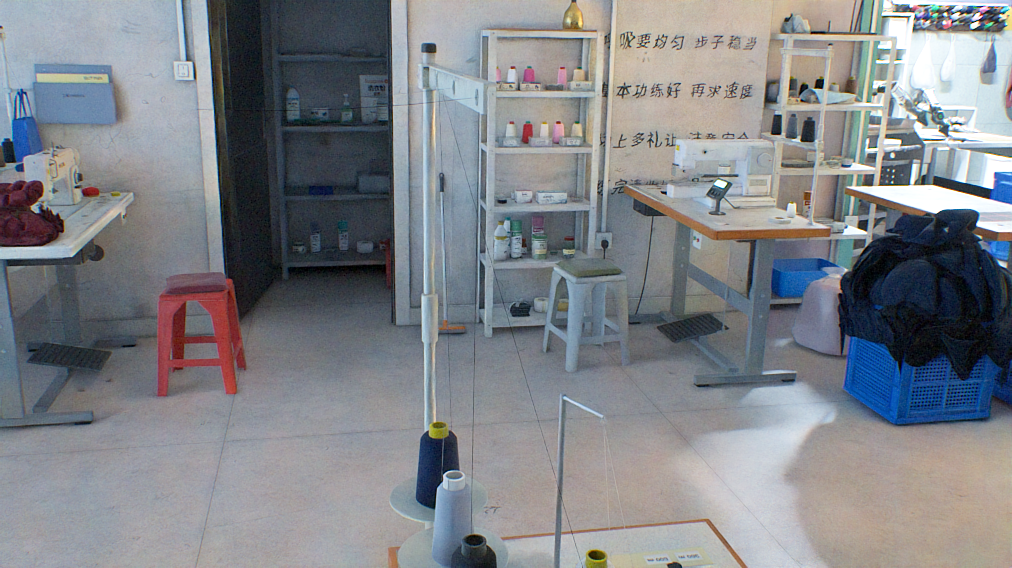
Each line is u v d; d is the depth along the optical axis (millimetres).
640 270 5166
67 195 4092
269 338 4710
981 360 3793
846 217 5636
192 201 4582
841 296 4068
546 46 4728
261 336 4738
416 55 4610
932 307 3587
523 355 4533
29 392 3963
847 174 5584
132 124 4432
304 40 5762
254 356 4447
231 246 4784
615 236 5082
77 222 3778
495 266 4705
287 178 5966
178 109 4455
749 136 5083
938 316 3599
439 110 4706
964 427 3791
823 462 3451
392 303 4970
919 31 9273
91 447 3458
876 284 3846
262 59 5373
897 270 3695
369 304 5328
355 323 4977
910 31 8822
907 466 3433
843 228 5307
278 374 4221
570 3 4584
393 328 4906
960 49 9415
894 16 9047
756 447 3566
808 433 3702
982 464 3463
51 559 2732
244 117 4980
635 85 4876
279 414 3784
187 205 4582
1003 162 8958
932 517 3070
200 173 4554
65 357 4073
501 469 3344
